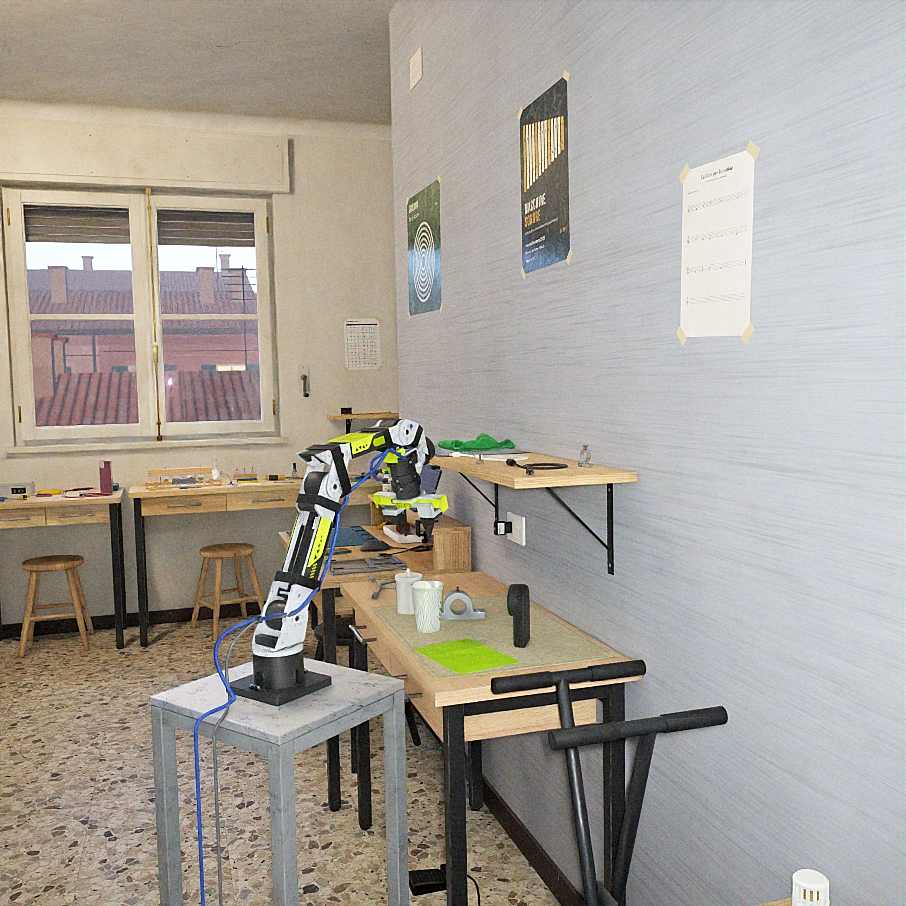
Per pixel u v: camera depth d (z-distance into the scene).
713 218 1.558
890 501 1.202
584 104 2.010
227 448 5.128
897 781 1.211
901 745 1.201
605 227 1.940
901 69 1.153
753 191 1.450
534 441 2.369
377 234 5.299
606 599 2.010
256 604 5.226
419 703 1.969
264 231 5.133
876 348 1.214
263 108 4.853
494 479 1.877
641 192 1.789
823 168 1.296
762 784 1.495
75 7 3.511
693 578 1.668
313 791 2.963
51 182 4.741
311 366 5.238
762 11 1.411
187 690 1.710
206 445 5.059
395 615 2.292
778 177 1.391
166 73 4.277
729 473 1.546
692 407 1.647
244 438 5.159
